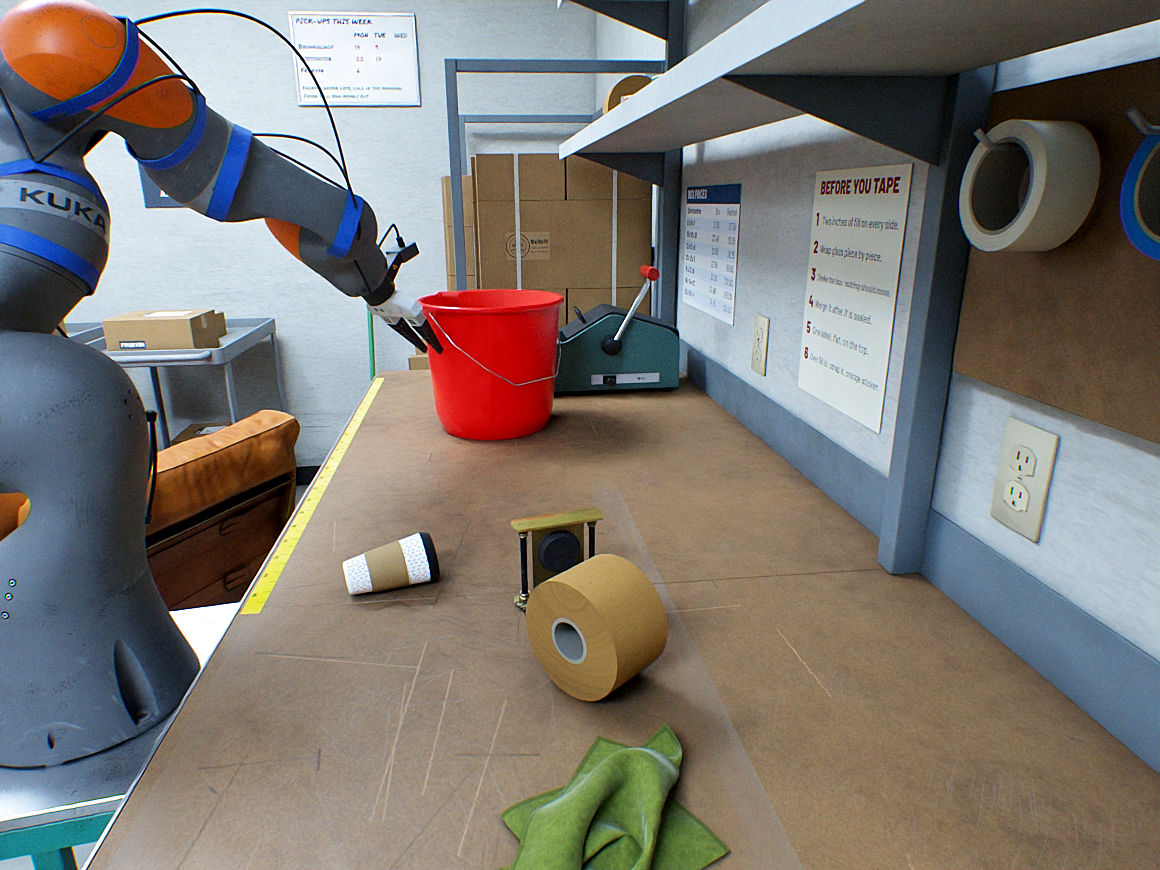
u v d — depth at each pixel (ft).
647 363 5.944
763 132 4.651
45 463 2.424
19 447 2.378
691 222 6.285
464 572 3.141
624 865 1.714
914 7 1.621
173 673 2.892
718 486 4.050
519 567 3.179
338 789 1.986
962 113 2.548
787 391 4.452
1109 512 2.169
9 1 9.833
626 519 3.645
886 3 1.585
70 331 10.863
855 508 3.615
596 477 4.201
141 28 10.087
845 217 3.640
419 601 2.917
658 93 2.931
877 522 3.414
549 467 4.367
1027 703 2.292
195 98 3.156
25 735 2.571
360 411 5.580
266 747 2.142
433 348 4.609
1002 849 1.781
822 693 2.349
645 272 5.460
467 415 4.794
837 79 2.520
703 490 3.997
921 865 1.741
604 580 2.276
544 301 5.241
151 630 2.838
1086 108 2.094
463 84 10.728
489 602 2.904
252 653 2.591
